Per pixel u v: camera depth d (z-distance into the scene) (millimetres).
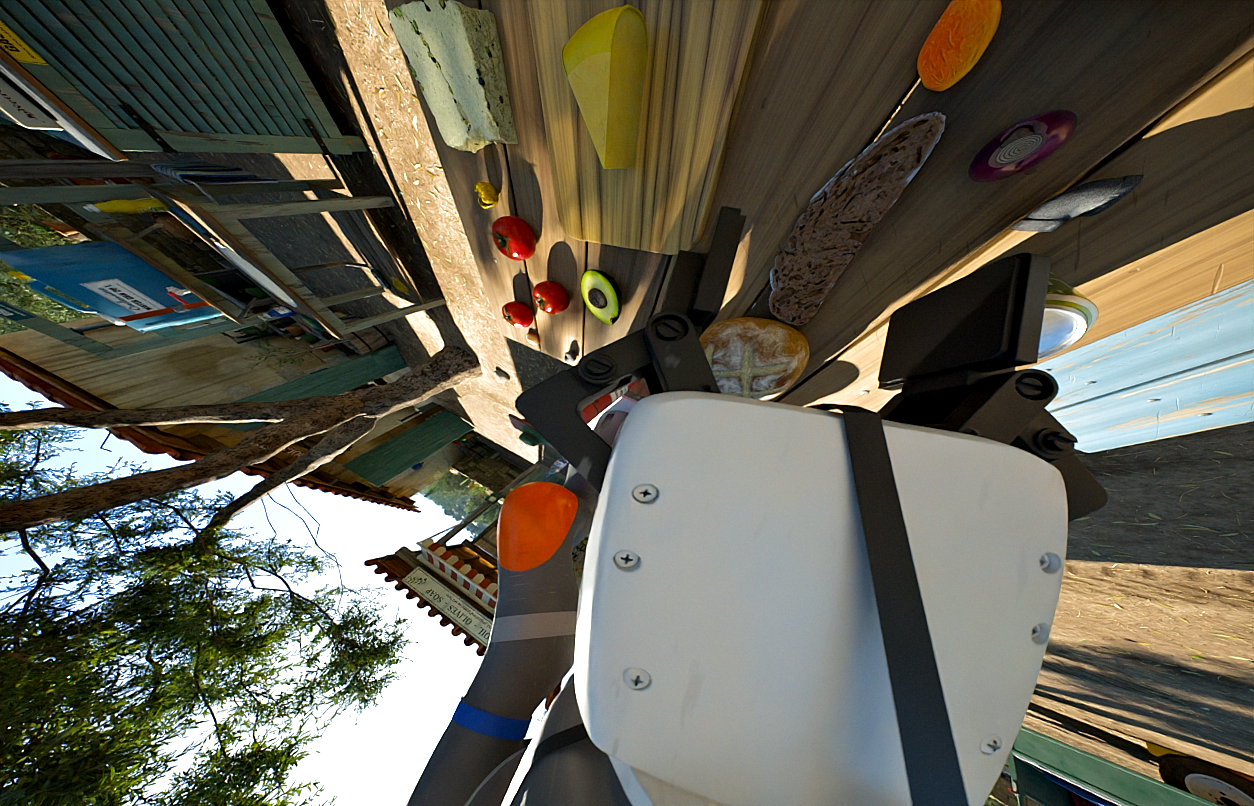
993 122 172
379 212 1553
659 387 86
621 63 197
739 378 338
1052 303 160
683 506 52
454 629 3306
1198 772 1908
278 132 1027
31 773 829
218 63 906
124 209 1076
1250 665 1126
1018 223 189
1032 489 54
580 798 55
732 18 179
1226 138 145
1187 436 686
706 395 59
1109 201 164
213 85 886
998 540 51
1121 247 184
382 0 781
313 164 1505
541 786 58
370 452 4731
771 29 183
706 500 52
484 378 2945
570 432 70
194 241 3722
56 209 2962
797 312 303
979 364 68
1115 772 2087
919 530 50
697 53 196
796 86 196
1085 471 69
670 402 56
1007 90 162
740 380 340
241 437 3226
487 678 324
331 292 3170
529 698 314
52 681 1218
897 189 203
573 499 536
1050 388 64
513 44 252
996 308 66
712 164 239
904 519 51
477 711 297
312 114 1057
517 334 658
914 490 52
